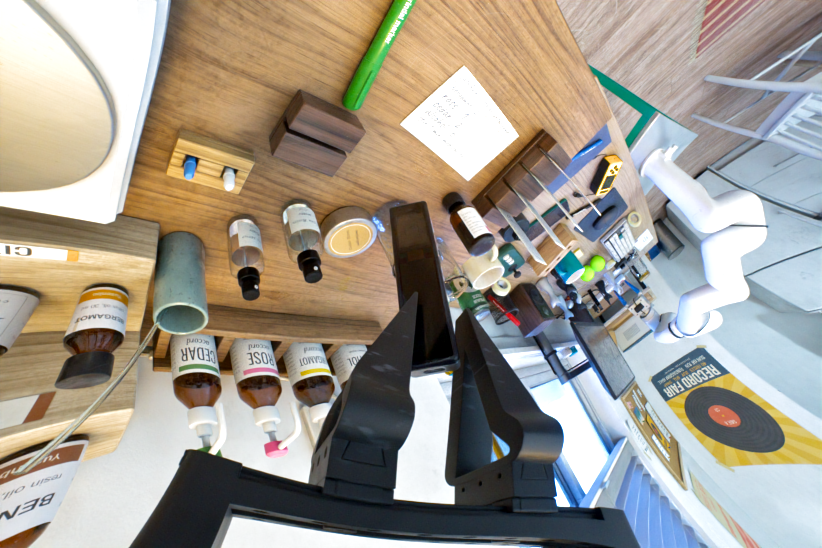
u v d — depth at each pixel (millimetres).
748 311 3058
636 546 94
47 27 125
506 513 89
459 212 392
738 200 797
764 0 1561
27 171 155
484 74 298
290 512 68
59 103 140
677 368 2098
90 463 312
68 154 154
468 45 267
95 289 232
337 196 353
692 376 2025
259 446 437
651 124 811
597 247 1222
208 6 175
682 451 1908
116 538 296
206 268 348
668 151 907
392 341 122
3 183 157
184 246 286
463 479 119
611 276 1528
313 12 201
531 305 1101
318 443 115
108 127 151
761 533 1742
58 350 253
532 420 106
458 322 163
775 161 2754
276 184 309
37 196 169
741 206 791
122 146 166
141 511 311
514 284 1137
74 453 245
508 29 264
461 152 369
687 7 1383
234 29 189
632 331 2054
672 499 1307
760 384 1831
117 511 304
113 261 228
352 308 532
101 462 315
